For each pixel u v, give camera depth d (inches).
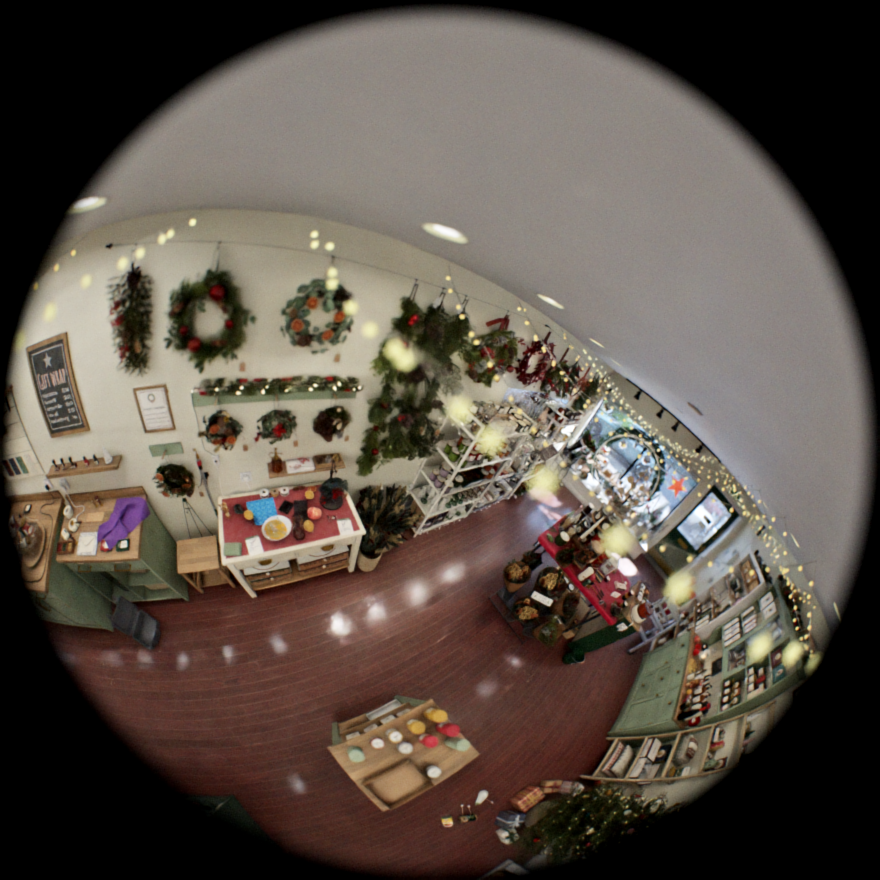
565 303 35.50
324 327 43.58
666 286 8.83
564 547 84.46
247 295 30.13
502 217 13.05
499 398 96.01
